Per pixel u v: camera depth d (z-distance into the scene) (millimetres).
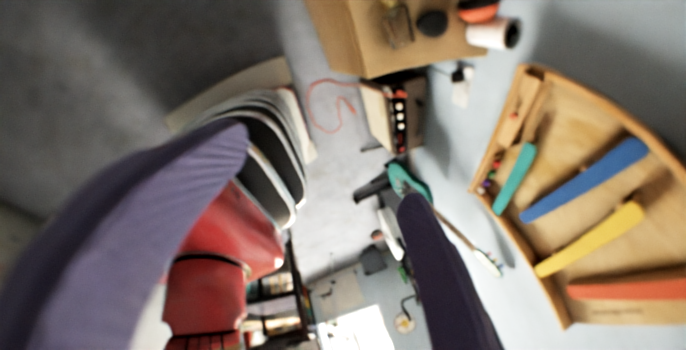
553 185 254
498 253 614
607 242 138
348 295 2648
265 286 2419
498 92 270
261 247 251
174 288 144
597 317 185
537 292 425
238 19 199
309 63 437
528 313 492
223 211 163
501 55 189
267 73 348
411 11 132
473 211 692
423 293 69
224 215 166
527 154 264
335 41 245
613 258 142
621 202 99
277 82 389
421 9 128
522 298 518
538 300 425
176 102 316
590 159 142
